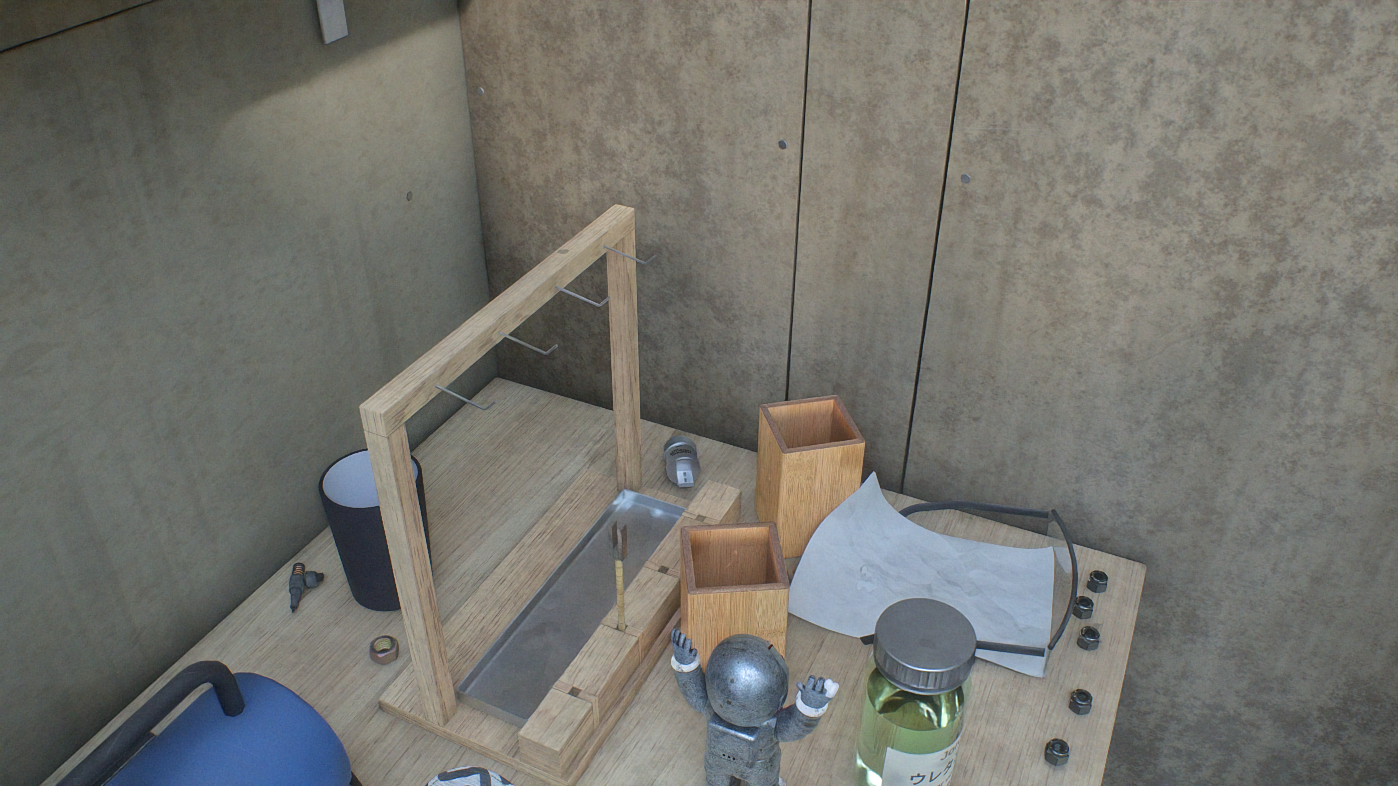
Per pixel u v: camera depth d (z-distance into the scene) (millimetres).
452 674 757
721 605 700
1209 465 812
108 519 701
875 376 903
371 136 842
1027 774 705
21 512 639
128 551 722
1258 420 777
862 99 785
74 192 620
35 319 618
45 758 697
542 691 744
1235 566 845
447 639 784
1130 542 877
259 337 786
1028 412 857
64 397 648
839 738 729
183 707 744
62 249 622
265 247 770
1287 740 907
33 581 658
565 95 894
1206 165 704
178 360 723
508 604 813
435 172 926
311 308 829
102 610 714
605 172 916
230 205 731
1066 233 770
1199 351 771
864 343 891
